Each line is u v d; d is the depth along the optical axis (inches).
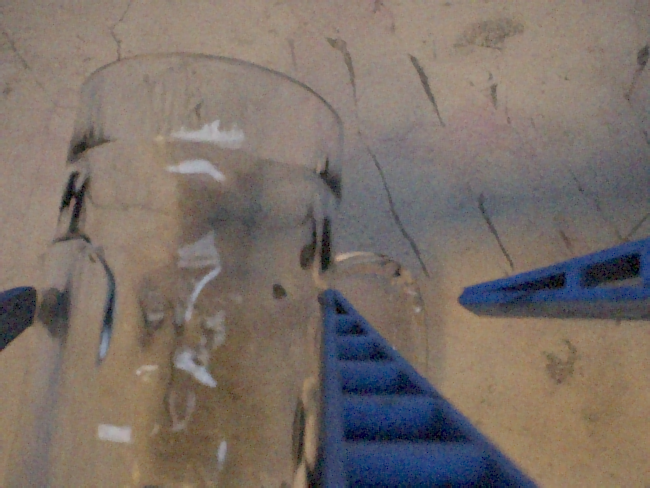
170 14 9.70
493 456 2.71
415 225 9.16
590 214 9.53
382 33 10.03
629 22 10.64
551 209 9.48
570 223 9.45
